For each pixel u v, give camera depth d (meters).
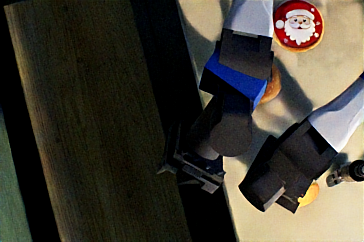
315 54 1.612
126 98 1.886
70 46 1.892
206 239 2.307
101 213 1.861
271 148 1.464
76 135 1.874
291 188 1.446
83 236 1.855
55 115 1.876
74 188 1.864
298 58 1.610
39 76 1.883
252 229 1.577
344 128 1.263
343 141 1.267
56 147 1.870
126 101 1.886
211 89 1.233
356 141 1.601
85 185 1.865
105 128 1.878
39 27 1.893
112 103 1.884
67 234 1.854
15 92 2.271
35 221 2.039
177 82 2.343
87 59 1.891
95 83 1.887
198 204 2.315
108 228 1.859
